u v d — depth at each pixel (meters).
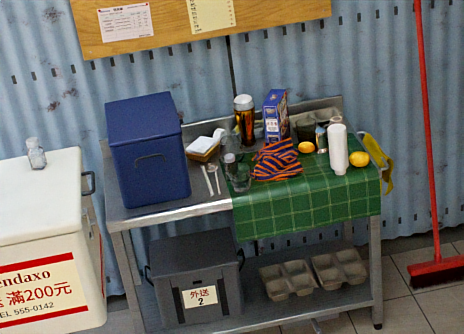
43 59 3.006
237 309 3.191
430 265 3.423
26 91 3.053
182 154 2.765
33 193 2.344
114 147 2.699
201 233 3.264
